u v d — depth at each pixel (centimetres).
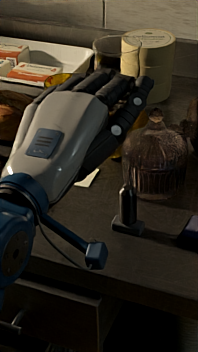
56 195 67.0
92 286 82.3
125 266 81.2
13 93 107.8
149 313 158.9
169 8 130.4
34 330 90.0
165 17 131.9
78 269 81.6
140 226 86.0
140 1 132.2
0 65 126.9
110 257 82.8
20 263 62.0
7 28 141.2
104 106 70.5
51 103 71.8
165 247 84.2
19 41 138.5
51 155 67.3
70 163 67.2
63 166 66.7
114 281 80.0
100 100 70.8
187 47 126.1
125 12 135.0
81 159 68.3
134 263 81.6
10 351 131.3
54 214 91.1
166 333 153.1
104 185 97.1
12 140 106.7
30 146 69.1
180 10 129.7
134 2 132.8
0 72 126.2
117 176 99.1
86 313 83.1
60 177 66.5
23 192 64.3
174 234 86.5
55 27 136.0
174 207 91.7
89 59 131.1
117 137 71.2
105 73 76.5
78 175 69.1
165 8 130.8
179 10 129.8
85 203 93.2
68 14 140.9
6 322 91.8
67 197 94.6
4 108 104.5
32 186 64.8
